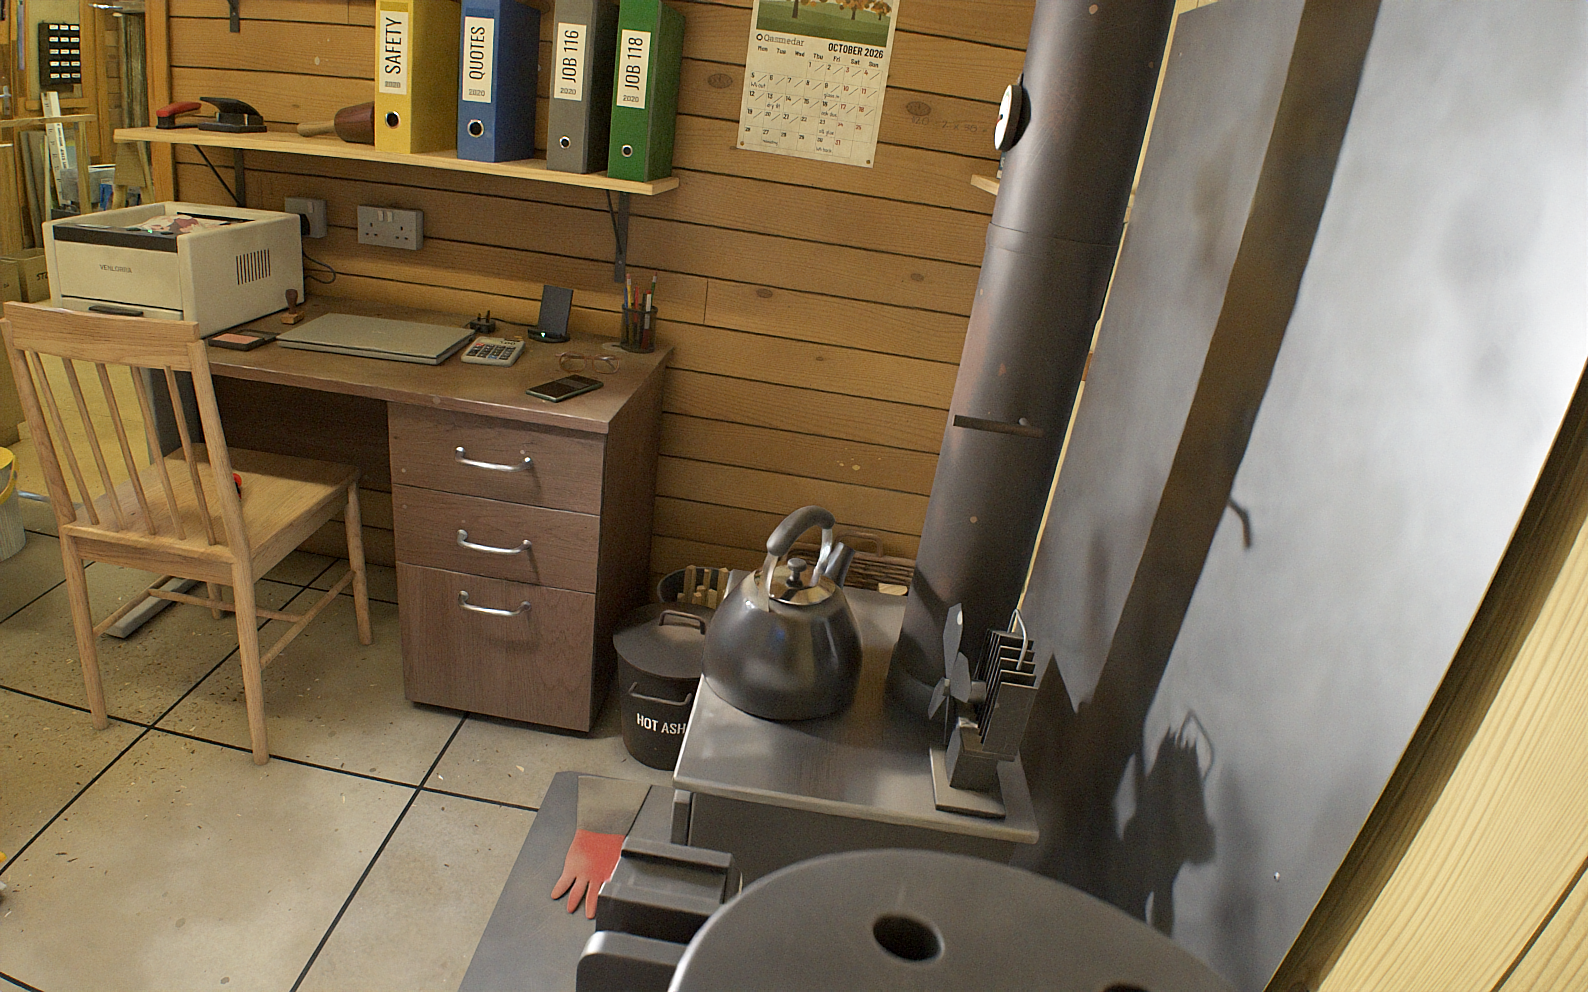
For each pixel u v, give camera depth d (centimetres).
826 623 97.3
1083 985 7.8
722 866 19.1
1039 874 120.1
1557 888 41.5
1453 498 52.4
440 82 173.6
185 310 156.9
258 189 195.4
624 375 176.1
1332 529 65.7
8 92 475.5
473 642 173.0
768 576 94.5
